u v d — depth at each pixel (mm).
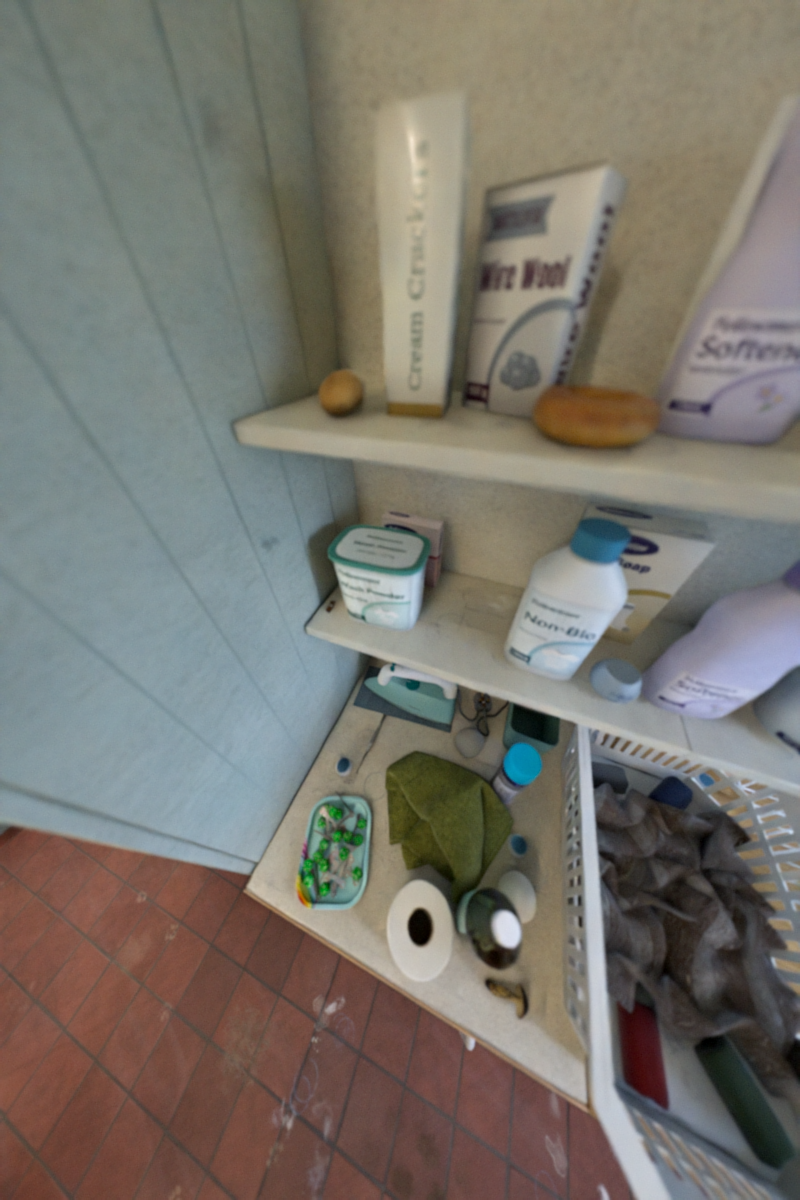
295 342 386
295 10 289
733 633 330
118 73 197
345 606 595
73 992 1044
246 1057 951
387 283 264
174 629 325
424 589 631
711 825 601
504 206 252
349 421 324
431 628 553
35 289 186
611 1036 465
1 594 203
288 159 319
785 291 207
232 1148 847
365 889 587
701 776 709
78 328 207
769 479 209
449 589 631
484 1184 812
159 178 227
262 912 1181
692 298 319
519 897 529
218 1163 832
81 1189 808
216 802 455
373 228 371
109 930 1148
